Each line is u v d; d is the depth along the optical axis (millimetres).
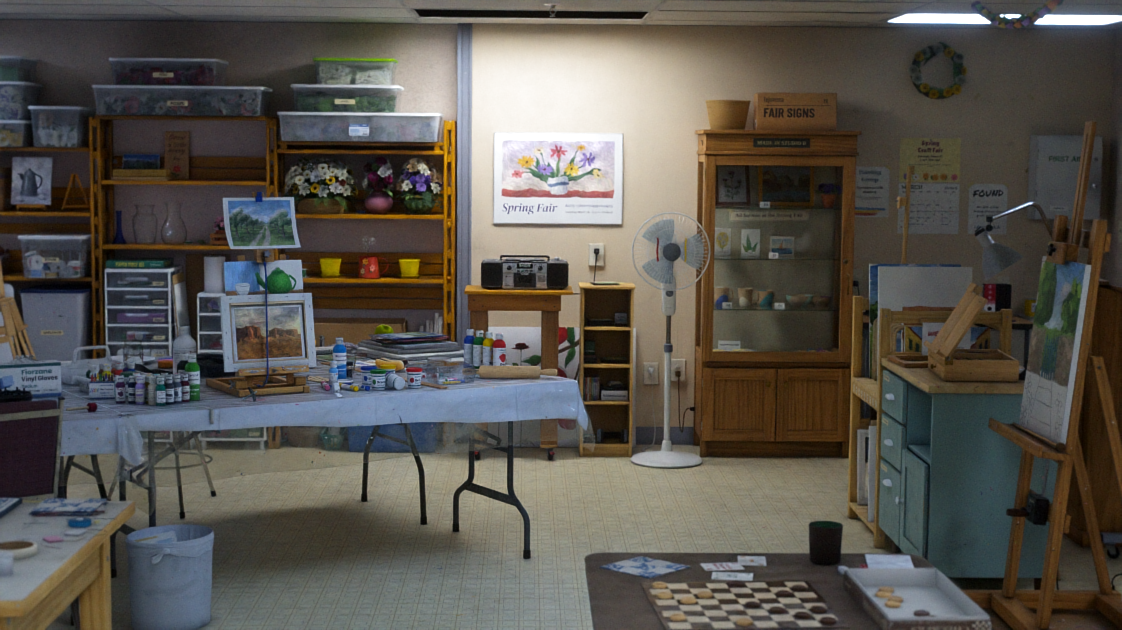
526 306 8928
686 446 9484
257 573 6576
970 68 9382
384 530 7335
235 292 6291
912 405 6575
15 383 6153
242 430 9258
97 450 5724
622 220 9424
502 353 6960
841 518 7655
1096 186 9276
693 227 9435
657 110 9369
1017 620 5757
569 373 9445
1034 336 5943
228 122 9408
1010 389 6168
